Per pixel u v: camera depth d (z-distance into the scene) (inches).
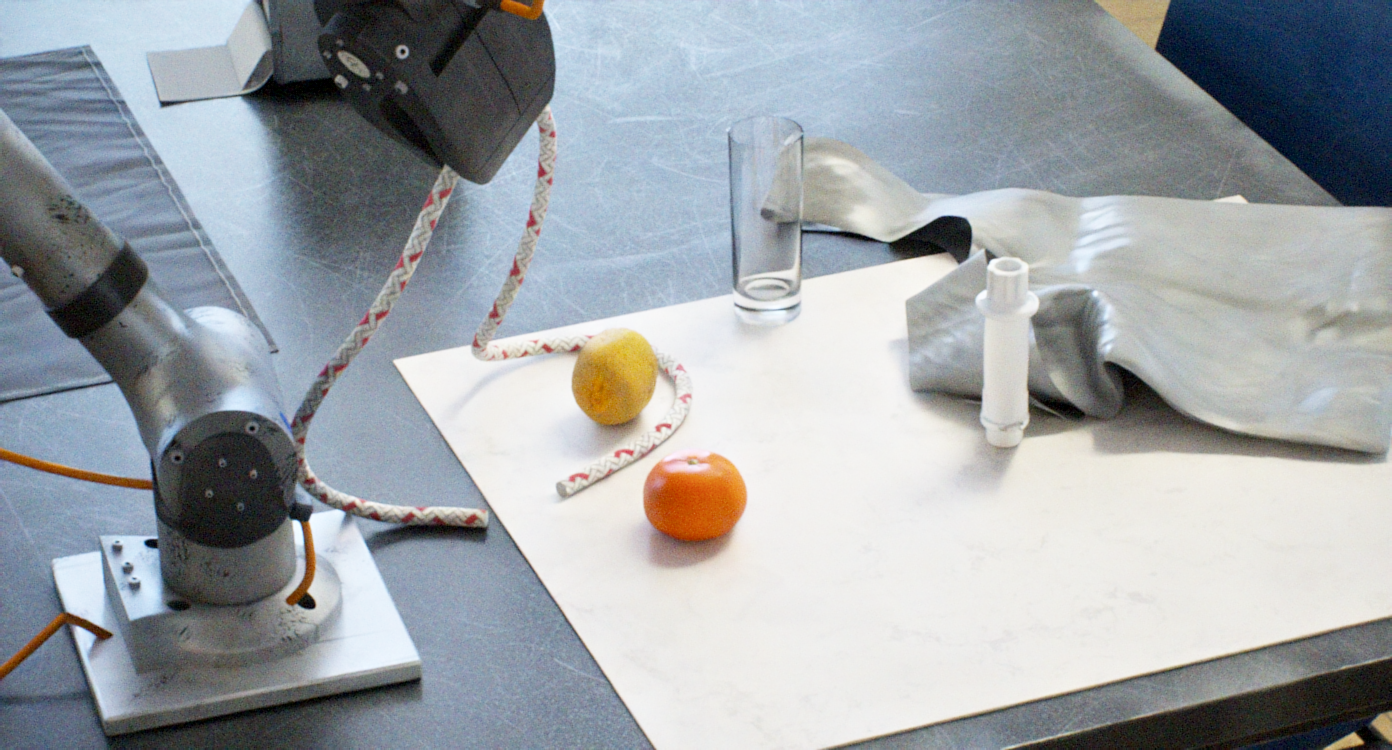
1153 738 73.63
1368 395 82.77
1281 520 79.29
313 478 78.48
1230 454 81.64
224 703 73.77
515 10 71.84
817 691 74.18
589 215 92.03
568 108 97.21
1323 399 82.60
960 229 90.87
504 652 75.69
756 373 85.05
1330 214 90.41
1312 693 74.58
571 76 98.86
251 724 73.69
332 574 76.60
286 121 96.86
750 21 101.64
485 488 80.99
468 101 73.56
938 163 94.11
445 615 76.89
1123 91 97.47
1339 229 89.69
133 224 91.99
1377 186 98.04
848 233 90.96
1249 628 75.81
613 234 91.15
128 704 73.56
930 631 75.93
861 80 98.33
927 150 94.74
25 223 70.94
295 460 72.93
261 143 95.78
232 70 99.46
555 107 97.28
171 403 72.63
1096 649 75.26
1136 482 80.71
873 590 77.26
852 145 95.06
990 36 100.53
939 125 95.95
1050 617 76.28
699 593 77.29
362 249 90.72
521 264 80.64
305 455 78.04
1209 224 90.27
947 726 73.19
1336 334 85.85
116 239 72.39
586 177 93.80
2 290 89.20
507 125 74.83
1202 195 92.34
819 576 77.76
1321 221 90.14
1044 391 82.71
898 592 77.18
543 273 89.50
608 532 79.37
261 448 72.51
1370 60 98.45
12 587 78.10
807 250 90.25
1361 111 98.74
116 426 83.69
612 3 102.82
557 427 83.16
